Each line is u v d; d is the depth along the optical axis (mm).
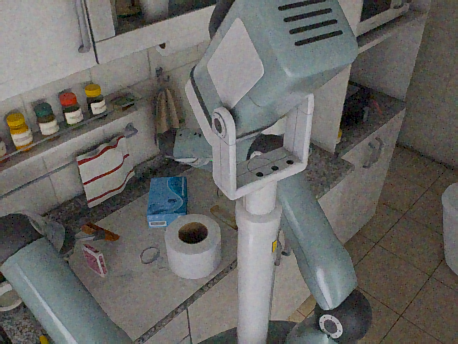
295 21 321
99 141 1329
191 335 1287
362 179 1978
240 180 456
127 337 678
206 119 461
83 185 1281
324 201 1578
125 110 1246
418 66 2788
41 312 638
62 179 1294
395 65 1894
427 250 2382
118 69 1260
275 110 399
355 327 762
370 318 784
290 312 1901
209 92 431
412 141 3080
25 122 1124
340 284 769
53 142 1118
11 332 1037
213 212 1366
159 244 1266
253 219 496
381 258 2338
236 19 340
